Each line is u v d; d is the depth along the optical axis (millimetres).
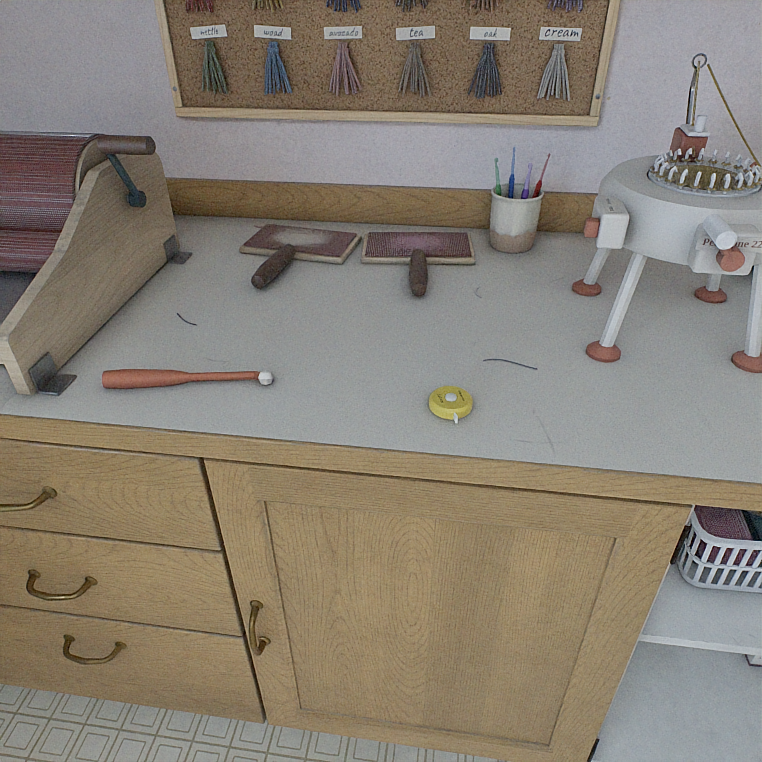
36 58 1098
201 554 871
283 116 1076
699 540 908
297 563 865
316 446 661
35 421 702
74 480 817
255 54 1029
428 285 960
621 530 722
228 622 966
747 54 939
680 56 954
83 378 767
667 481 617
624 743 1115
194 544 860
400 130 1079
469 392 734
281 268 986
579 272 991
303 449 666
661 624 916
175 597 946
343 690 1054
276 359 796
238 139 1130
